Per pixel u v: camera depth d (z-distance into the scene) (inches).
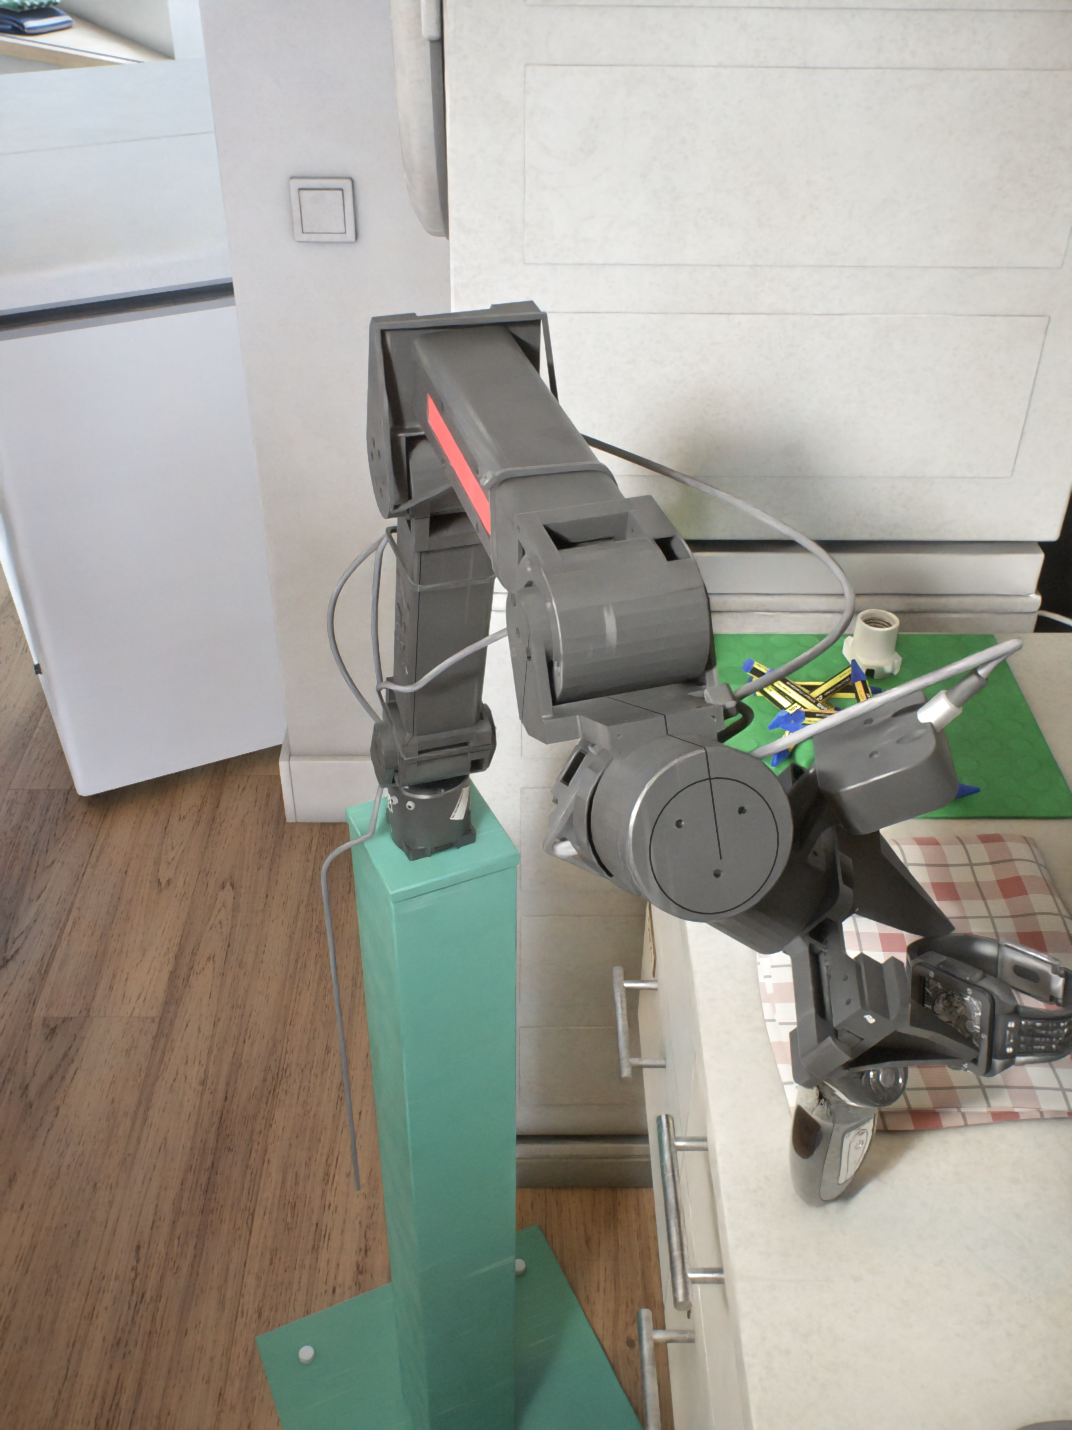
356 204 71.16
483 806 42.40
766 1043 35.29
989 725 45.88
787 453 48.49
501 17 40.11
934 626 53.01
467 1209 50.19
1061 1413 27.87
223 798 97.50
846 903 21.76
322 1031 81.00
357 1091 77.62
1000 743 45.11
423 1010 42.95
